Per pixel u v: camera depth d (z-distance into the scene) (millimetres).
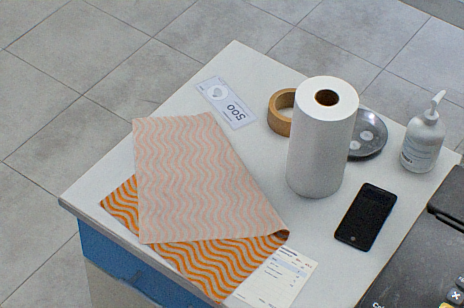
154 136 1771
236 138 1776
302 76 1903
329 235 1623
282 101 1818
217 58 1932
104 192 1673
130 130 3019
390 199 1672
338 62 3280
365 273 1569
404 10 3495
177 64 3245
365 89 3191
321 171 1615
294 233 1623
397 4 3519
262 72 1907
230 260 1577
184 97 1849
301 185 1660
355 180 1713
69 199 1659
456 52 3338
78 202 1655
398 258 1415
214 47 3314
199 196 1670
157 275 1664
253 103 1844
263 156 1746
